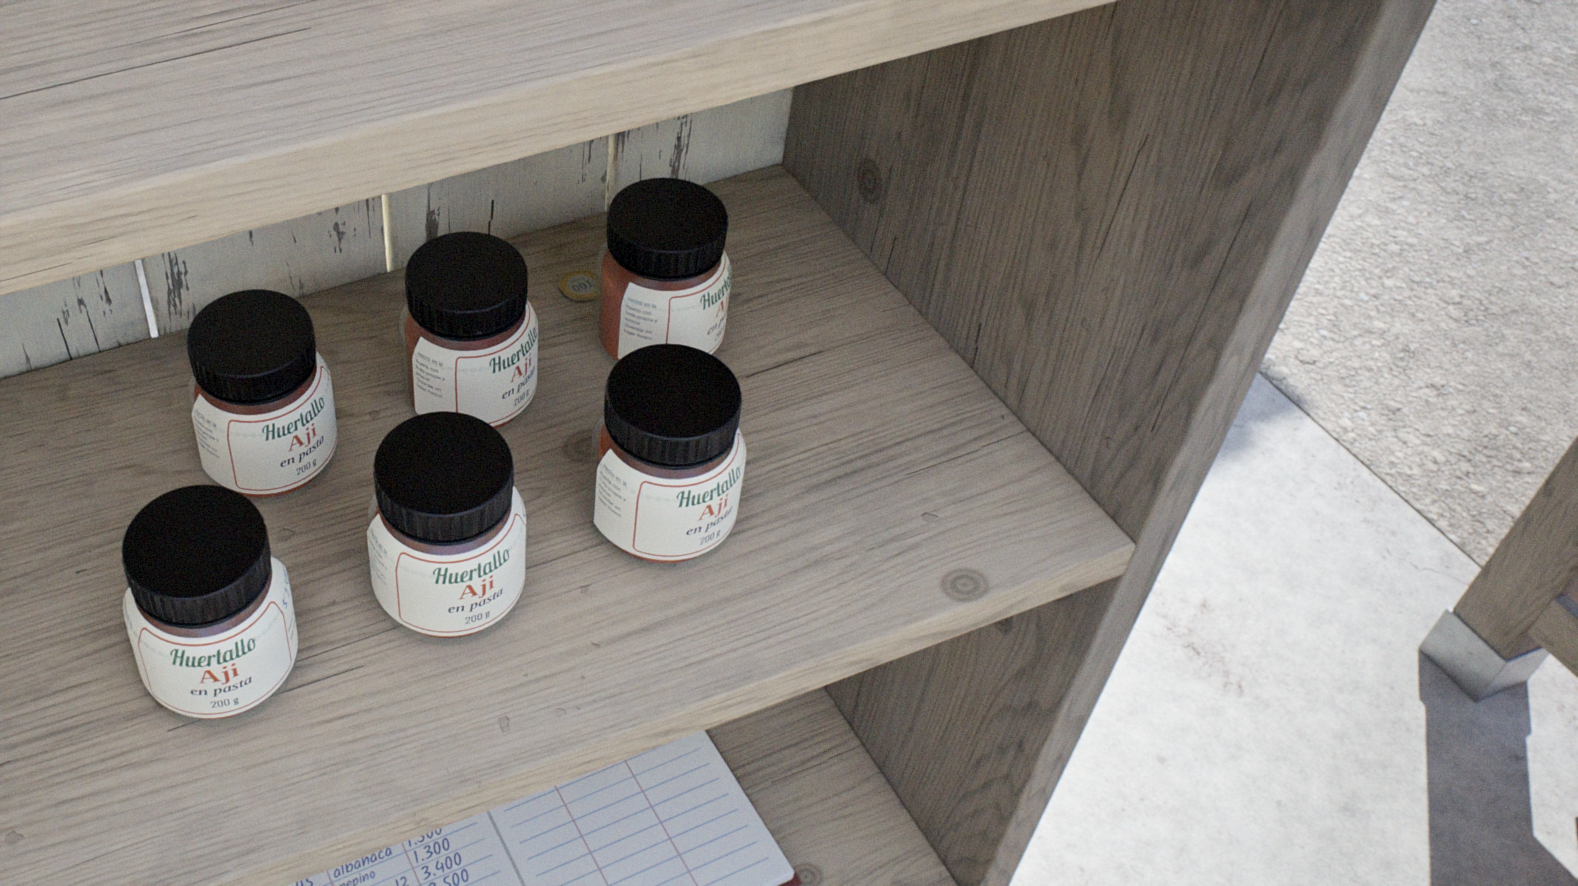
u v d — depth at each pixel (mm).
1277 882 1724
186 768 577
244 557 550
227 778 573
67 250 339
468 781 568
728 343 737
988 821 821
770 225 802
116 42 380
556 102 363
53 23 388
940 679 829
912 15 388
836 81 765
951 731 833
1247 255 537
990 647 771
